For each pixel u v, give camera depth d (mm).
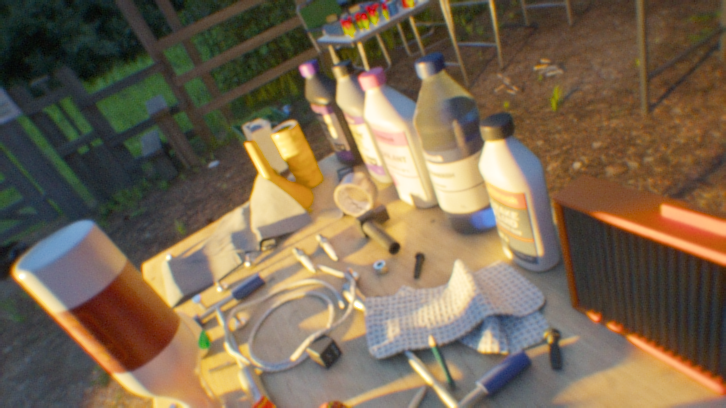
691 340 367
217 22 4272
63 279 380
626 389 397
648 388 391
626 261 382
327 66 4869
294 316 647
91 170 4277
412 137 670
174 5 18235
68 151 4105
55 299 386
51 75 16183
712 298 337
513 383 441
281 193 881
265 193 894
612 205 370
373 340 535
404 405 466
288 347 600
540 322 482
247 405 546
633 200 366
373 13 2744
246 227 928
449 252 633
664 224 334
